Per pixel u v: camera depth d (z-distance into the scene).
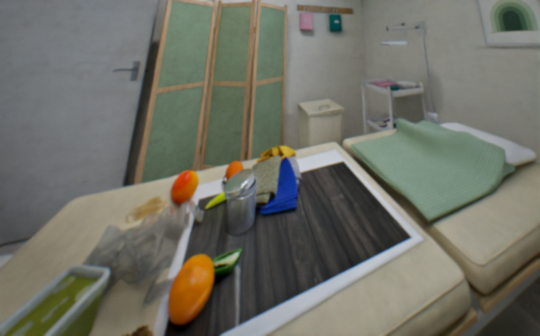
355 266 0.452
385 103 2.153
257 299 0.394
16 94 1.315
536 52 1.097
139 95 1.511
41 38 1.413
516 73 1.168
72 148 1.339
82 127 1.376
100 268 0.385
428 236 0.531
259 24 1.848
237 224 0.531
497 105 1.240
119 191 0.690
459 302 0.412
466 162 0.786
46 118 1.333
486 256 0.479
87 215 0.594
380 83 1.908
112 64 1.503
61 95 1.380
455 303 0.409
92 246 0.501
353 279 0.427
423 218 0.592
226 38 1.842
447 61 1.556
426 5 1.773
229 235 0.526
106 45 1.517
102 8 1.560
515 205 0.622
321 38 2.393
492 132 1.252
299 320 0.366
